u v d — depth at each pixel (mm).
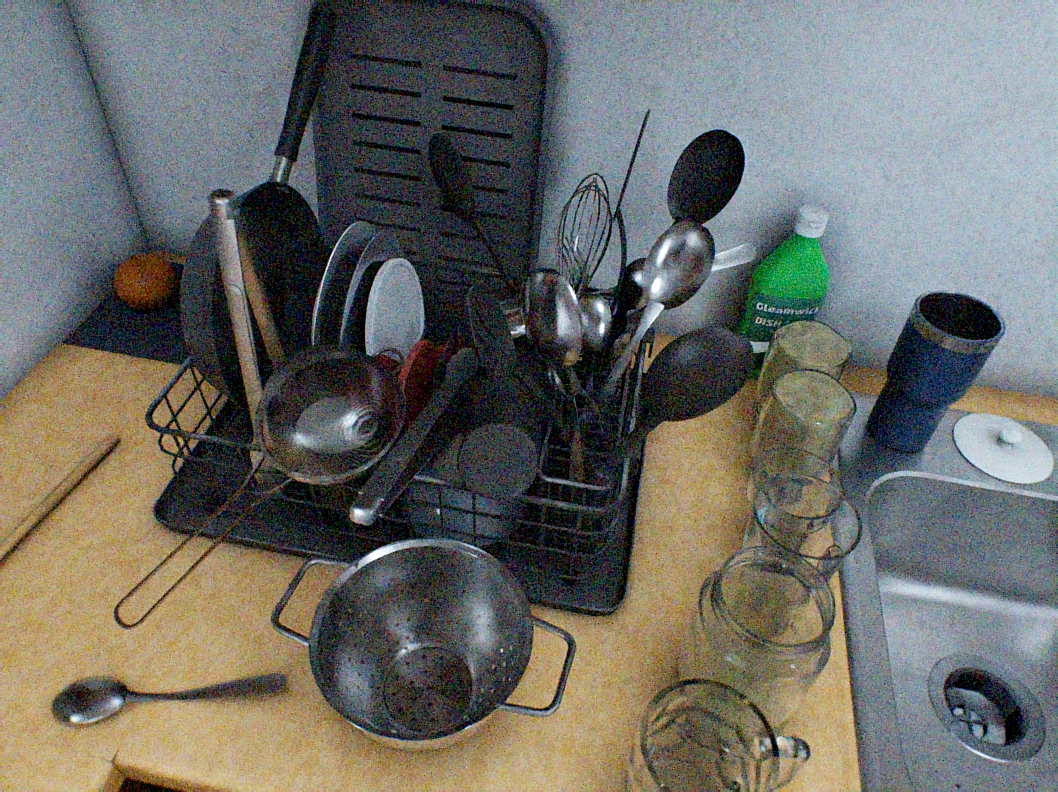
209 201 578
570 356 625
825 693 683
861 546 796
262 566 745
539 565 718
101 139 970
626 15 776
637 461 681
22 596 709
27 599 707
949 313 846
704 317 1003
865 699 677
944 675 896
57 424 861
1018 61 737
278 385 696
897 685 884
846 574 769
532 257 917
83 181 952
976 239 862
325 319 787
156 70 916
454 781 614
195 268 702
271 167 976
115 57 915
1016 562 930
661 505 824
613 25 785
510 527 749
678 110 830
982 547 925
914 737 842
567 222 947
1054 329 918
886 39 746
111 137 988
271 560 750
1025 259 867
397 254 841
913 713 861
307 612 712
